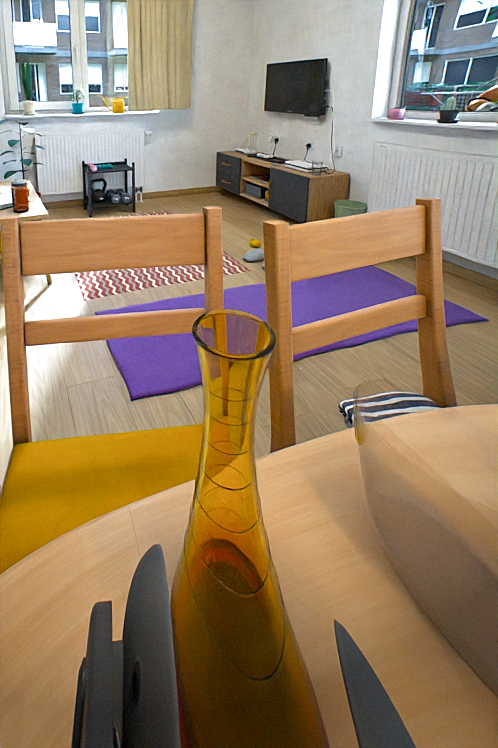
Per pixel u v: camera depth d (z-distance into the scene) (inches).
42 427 51.88
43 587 11.75
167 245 29.98
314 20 125.94
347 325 29.65
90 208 134.94
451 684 11.60
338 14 116.80
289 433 27.67
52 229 28.92
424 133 95.55
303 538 12.65
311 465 14.50
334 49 119.36
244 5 154.08
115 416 53.54
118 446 28.50
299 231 27.47
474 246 84.36
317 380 59.53
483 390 60.03
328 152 124.96
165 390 57.54
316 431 50.88
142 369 61.96
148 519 12.80
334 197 116.74
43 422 52.66
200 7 148.68
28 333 29.36
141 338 69.77
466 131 87.41
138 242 29.72
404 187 97.19
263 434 50.42
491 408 17.86
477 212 83.21
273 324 27.35
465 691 11.62
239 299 81.97
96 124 145.05
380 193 103.76
